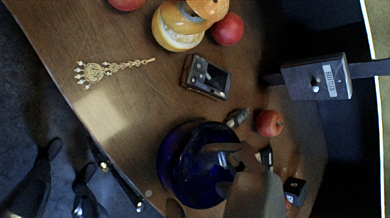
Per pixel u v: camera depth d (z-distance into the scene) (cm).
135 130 27.3
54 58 20.9
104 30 24.8
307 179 61.2
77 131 97.5
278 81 41.0
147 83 28.6
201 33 26.7
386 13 20.4
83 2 22.9
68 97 22.0
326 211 61.7
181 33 23.9
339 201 61.9
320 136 68.1
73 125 96.4
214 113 36.0
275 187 12.7
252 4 44.7
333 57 27.5
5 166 74.6
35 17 19.4
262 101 44.9
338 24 45.7
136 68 27.6
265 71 44.7
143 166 27.7
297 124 55.6
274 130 38.5
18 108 79.3
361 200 57.3
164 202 29.3
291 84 35.6
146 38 28.6
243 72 41.2
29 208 34.3
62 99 93.3
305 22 52.5
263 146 44.8
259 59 44.9
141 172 27.4
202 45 34.9
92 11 23.7
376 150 56.3
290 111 53.0
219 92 33.7
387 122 27.6
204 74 31.9
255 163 15.6
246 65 41.9
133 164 26.8
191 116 33.0
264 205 11.0
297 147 55.6
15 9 18.1
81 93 23.0
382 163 32.8
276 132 39.1
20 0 18.3
